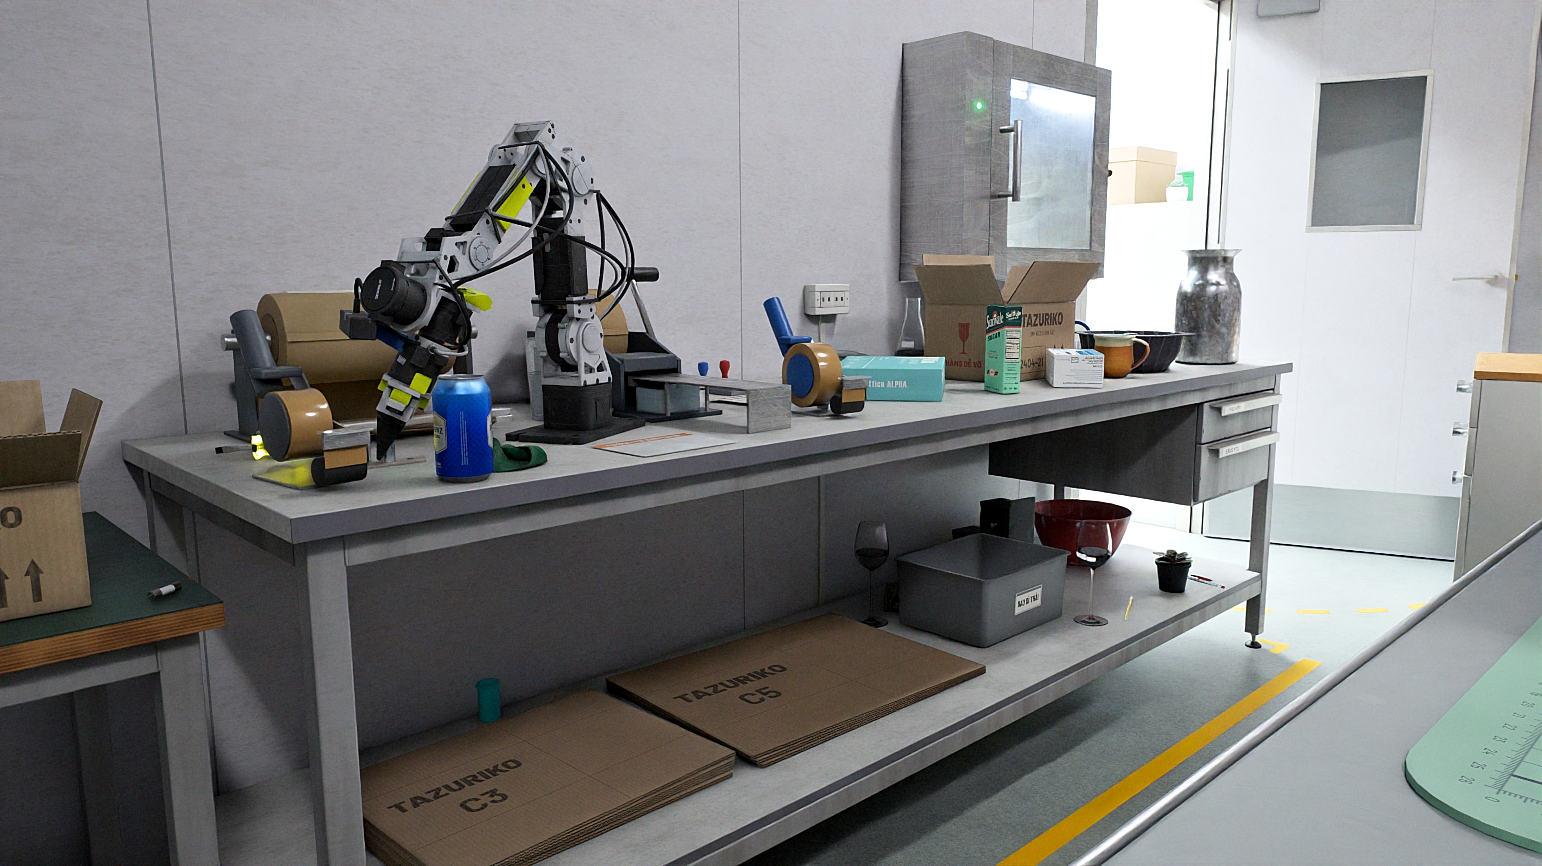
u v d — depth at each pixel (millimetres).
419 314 1267
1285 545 4021
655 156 2164
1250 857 209
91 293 1505
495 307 1948
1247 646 2928
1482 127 3566
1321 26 3734
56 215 1467
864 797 1757
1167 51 4539
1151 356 2494
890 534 2828
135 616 1050
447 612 1945
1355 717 275
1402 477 3811
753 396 1575
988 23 2894
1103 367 2172
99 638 1024
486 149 1903
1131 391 2210
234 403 1653
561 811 1548
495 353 1958
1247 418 2702
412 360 1291
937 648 2306
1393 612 3221
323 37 1688
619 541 2202
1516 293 3723
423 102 1813
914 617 2430
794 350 1808
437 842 1464
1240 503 4066
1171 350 2502
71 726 1544
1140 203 4339
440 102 1835
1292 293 3889
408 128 1800
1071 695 2597
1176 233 4156
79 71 1468
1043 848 1903
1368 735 265
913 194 2684
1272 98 3833
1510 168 3547
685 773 1664
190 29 1557
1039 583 2419
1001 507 2757
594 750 1746
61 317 1483
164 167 1552
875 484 2763
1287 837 217
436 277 1270
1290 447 3962
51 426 1488
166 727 1093
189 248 1586
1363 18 3675
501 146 1439
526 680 2079
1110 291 4387
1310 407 3914
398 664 1888
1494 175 3569
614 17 2062
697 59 2213
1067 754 2277
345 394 1730
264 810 1617
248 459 1375
